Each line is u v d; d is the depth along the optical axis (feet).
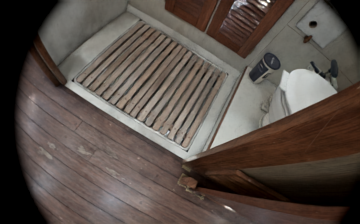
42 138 2.080
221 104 3.183
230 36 2.812
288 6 1.964
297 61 2.614
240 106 2.803
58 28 2.048
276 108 1.783
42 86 2.303
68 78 2.469
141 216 2.161
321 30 1.978
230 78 3.484
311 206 0.610
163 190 2.368
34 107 2.166
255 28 2.471
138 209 2.181
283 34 2.370
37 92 2.248
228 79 3.457
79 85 2.494
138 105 2.684
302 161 0.777
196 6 2.609
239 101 2.834
